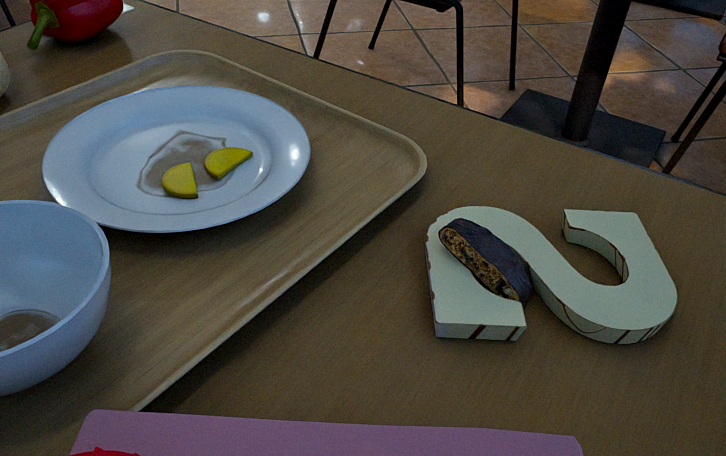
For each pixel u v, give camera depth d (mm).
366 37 2436
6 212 356
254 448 249
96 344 354
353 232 416
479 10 2702
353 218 448
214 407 331
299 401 337
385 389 345
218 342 342
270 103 527
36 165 479
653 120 2049
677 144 1943
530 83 2207
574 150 540
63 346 297
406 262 423
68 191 427
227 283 395
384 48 2368
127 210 419
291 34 2427
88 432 252
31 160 484
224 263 408
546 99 2072
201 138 505
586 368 363
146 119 515
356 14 2605
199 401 334
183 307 378
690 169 1840
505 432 256
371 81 618
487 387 349
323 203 461
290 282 379
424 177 499
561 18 2678
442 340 373
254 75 581
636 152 1850
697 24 2700
